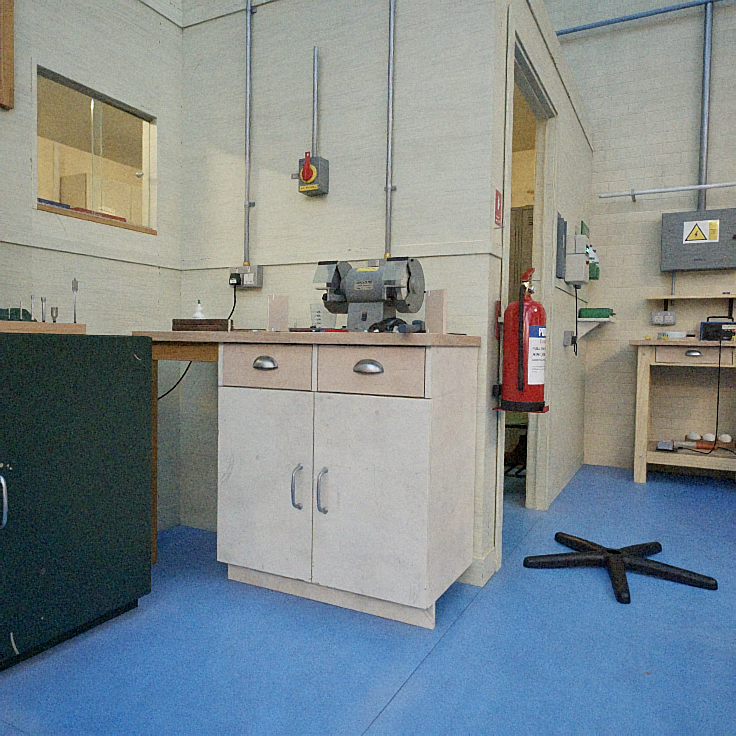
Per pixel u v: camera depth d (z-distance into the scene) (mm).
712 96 3949
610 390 4283
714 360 3587
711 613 1928
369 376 1794
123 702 1402
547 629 1800
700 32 3971
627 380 4230
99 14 2311
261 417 1980
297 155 2427
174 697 1425
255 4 2491
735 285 3917
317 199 2389
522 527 2810
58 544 1595
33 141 2090
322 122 2369
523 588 2102
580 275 3376
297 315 2447
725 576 2245
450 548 1904
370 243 2286
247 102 2500
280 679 1509
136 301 2514
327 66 2352
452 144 2127
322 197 2378
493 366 2171
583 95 4315
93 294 2328
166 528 2691
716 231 3848
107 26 2345
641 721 1364
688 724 1356
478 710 1394
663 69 4076
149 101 2540
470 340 1986
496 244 2118
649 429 4086
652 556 2448
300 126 2417
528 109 3730
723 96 3921
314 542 1897
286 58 2439
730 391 3945
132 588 1820
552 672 1563
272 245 2495
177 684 1479
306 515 1908
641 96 4143
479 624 1825
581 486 3660
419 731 1315
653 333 4146
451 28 2117
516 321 2057
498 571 2256
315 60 2332
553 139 3033
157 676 1513
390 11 2191
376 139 2263
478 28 2073
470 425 2049
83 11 2250
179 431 2756
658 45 4087
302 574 1921
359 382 1810
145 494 1853
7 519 1470
